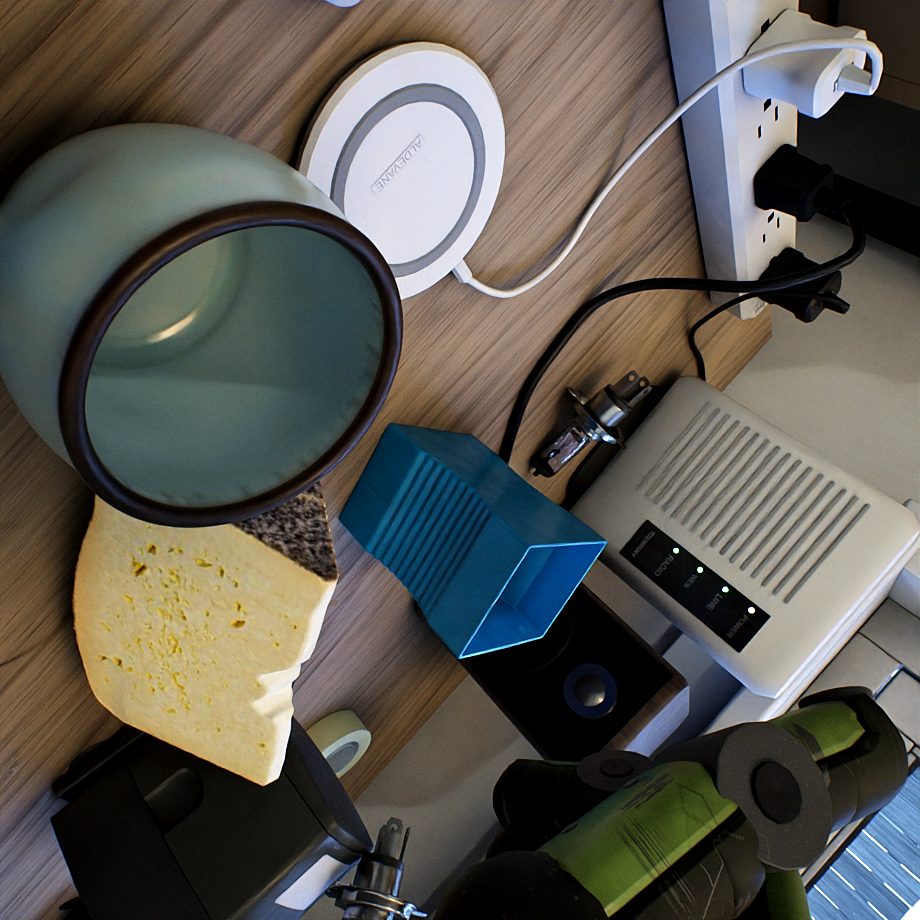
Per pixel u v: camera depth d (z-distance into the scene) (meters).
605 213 0.379
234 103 0.224
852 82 0.306
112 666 0.290
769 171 0.384
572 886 0.076
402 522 0.357
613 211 0.382
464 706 0.635
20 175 0.182
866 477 0.583
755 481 0.485
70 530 0.275
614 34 0.311
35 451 0.247
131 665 0.285
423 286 0.310
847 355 0.624
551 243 0.364
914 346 0.606
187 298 0.241
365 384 0.217
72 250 0.151
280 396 0.238
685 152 0.394
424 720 0.620
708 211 0.420
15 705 0.307
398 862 0.357
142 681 0.287
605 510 0.525
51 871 0.393
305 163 0.242
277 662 0.259
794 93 0.318
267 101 0.231
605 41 0.310
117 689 0.296
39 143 0.197
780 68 0.314
